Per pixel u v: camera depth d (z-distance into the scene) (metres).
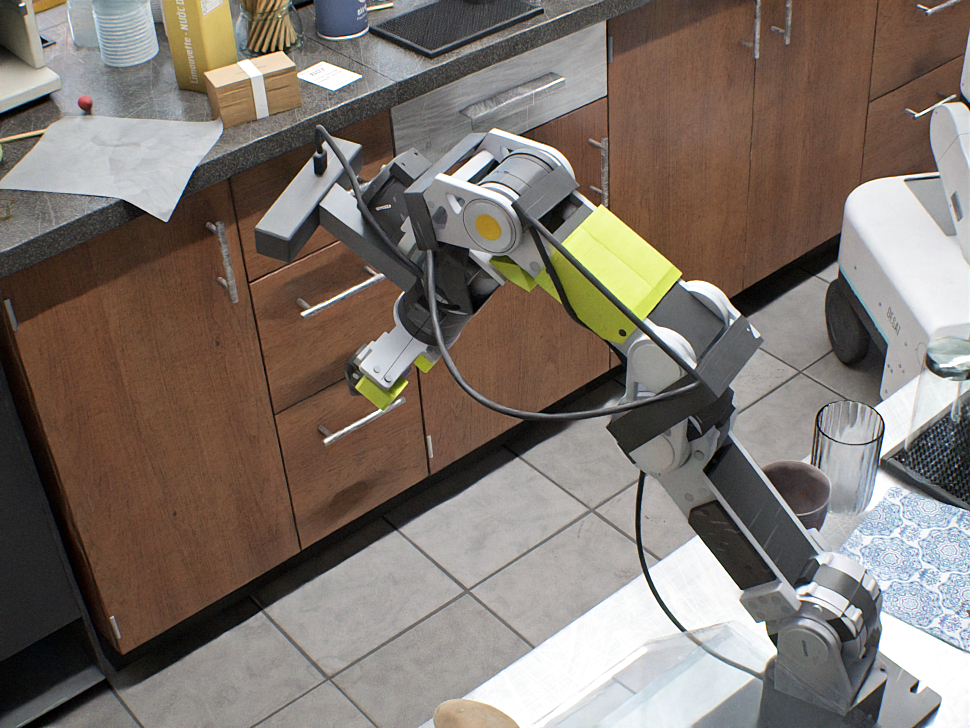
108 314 1.933
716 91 2.607
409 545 2.580
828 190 3.030
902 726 1.099
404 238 1.013
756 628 1.208
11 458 1.973
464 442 2.591
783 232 2.985
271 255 1.024
